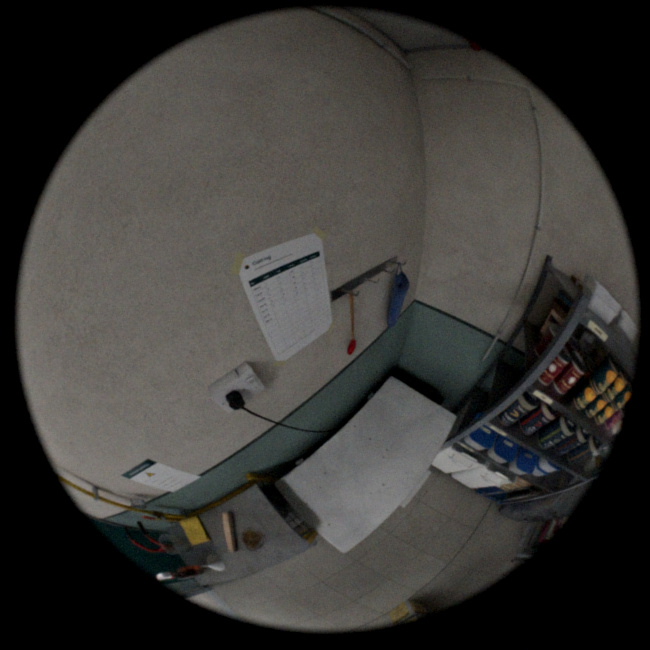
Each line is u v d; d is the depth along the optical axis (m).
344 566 0.438
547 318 0.366
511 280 0.547
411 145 0.454
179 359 0.265
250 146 0.192
